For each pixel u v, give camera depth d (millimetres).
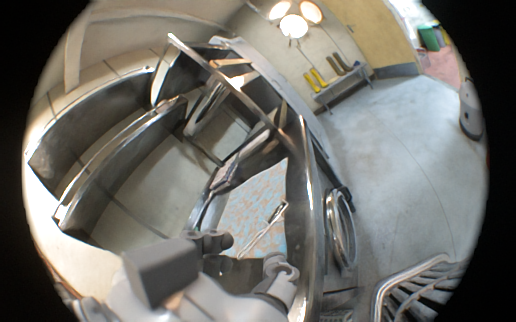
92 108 265
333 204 489
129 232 413
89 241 204
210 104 774
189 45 487
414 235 417
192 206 712
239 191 544
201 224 627
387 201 732
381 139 1050
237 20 1471
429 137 548
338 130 1699
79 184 280
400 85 1029
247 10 1316
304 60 1807
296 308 130
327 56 1646
